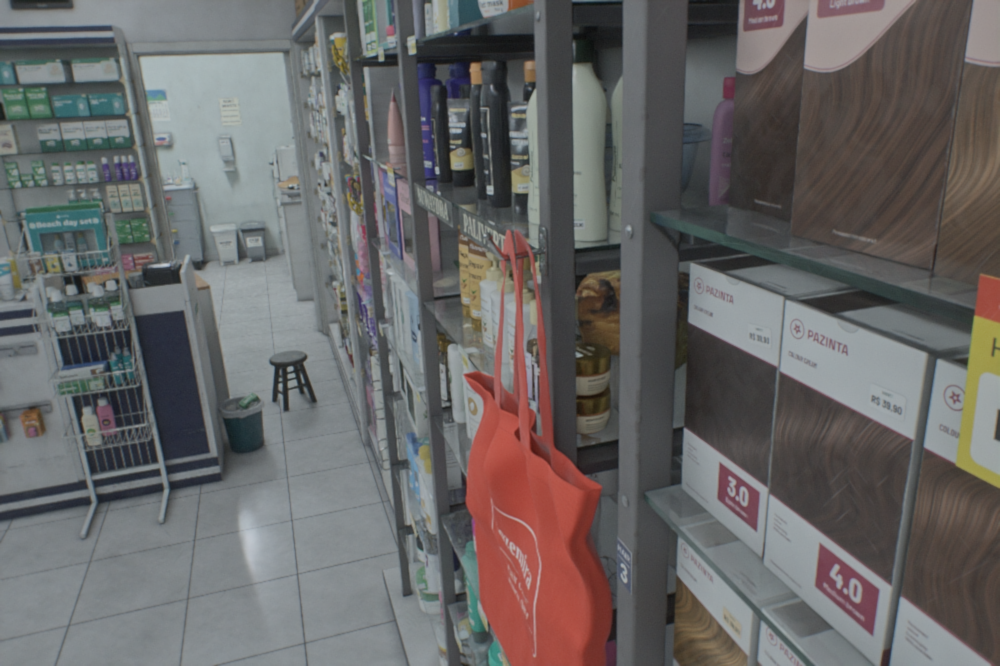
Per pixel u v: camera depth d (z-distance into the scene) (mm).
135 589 2889
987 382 260
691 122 1217
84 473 3450
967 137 284
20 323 3185
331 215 4227
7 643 2630
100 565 3046
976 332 261
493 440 880
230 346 5601
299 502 3448
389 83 2249
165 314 3359
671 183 475
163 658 2529
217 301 6822
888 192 328
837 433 378
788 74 412
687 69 1208
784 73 415
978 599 310
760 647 476
